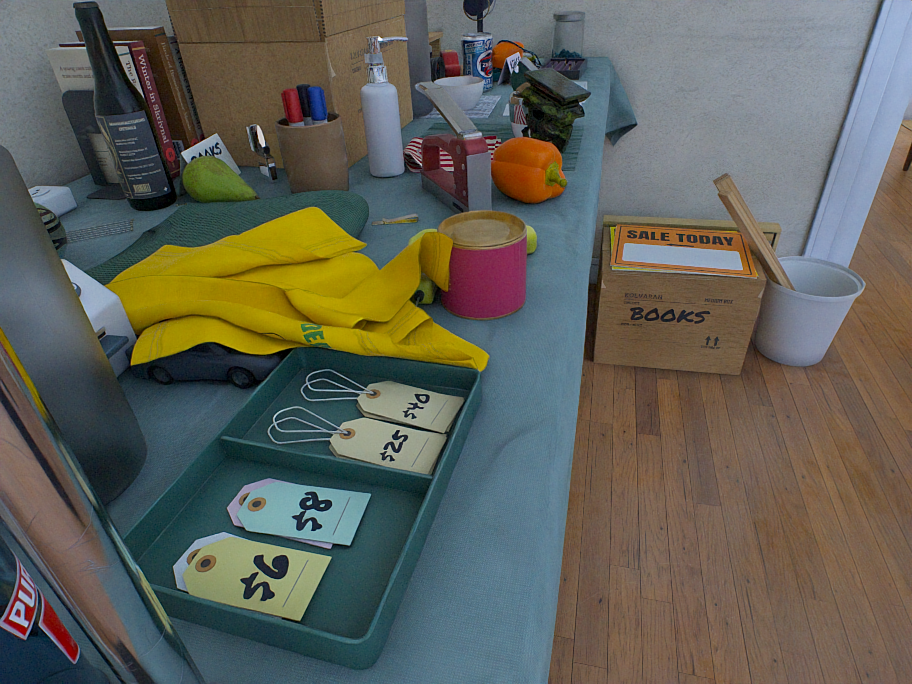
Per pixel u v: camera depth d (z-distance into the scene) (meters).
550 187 0.699
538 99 0.787
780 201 1.763
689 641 0.999
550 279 0.549
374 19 0.887
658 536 1.179
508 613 0.274
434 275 0.491
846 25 1.491
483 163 0.636
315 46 0.766
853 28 1.491
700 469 1.324
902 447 1.355
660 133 1.733
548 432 0.375
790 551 1.138
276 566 0.293
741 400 1.516
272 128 0.847
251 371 0.418
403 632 0.268
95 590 0.149
